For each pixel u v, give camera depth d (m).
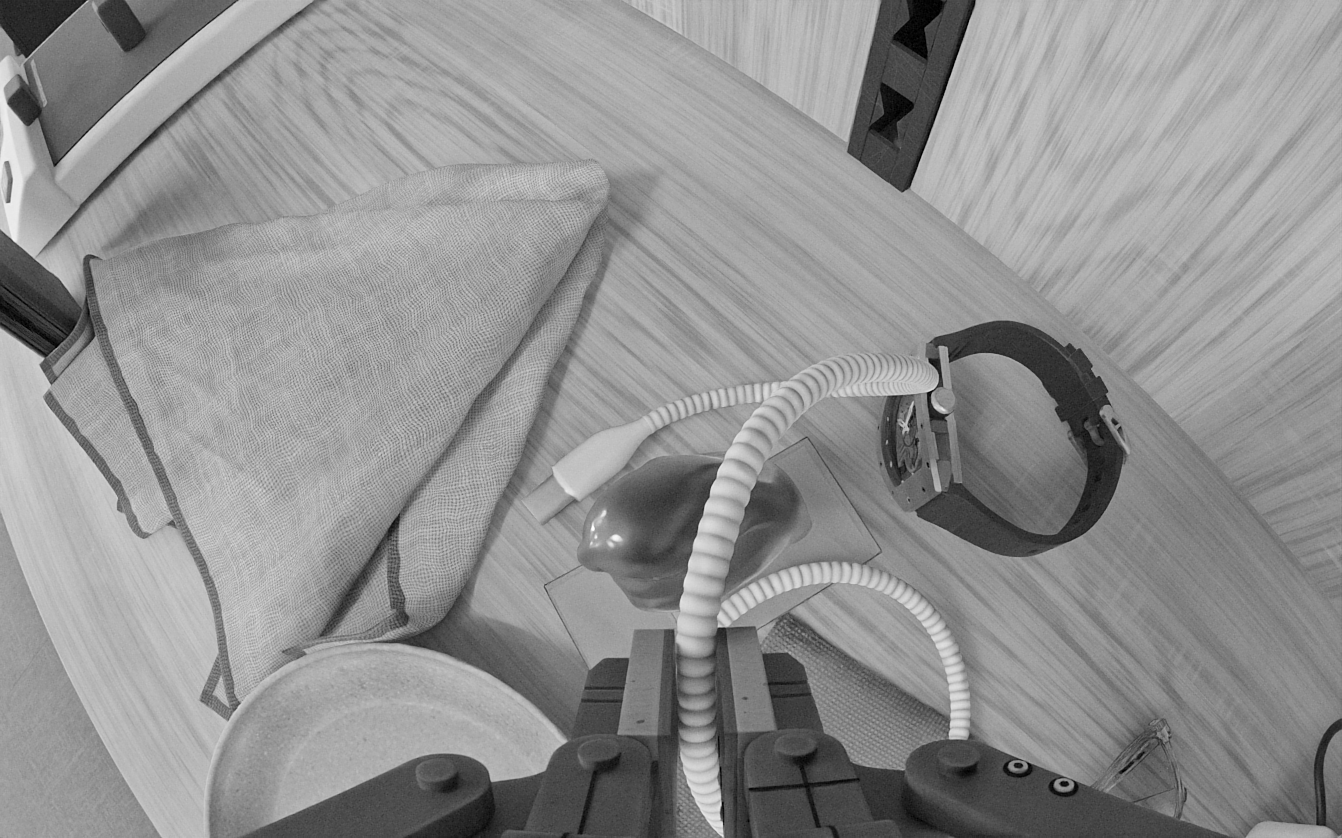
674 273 0.287
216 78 0.348
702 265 0.288
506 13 0.345
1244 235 0.173
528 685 0.238
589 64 0.328
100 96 0.308
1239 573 0.236
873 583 0.225
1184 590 0.236
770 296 0.282
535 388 0.262
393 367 0.257
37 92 0.321
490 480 0.250
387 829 0.068
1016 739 0.223
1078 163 0.212
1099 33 0.169
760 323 0.279
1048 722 0.224
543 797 0.075
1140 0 0.150
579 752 0.082
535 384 0.262
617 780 0.079
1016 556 0.236
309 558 0.238
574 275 0.279
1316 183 0.139
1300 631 0.224
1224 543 0.240
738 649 0.115
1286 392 0.193
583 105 0.319
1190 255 0.198
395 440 0.241
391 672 0.226
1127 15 0.157
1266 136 0.145
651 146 0.309
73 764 1.043
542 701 0.236
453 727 0.229
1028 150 0.226
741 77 0.322
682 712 0.119
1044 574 0.242
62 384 0.237
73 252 0.313
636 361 0.276
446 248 0.273
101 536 0.259
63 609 0.248
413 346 0.259
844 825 0.063
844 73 0.269
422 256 0.275
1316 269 0.156
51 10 1.048
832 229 0.292
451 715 0.230
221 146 0.327
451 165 0.291
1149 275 0.219
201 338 0.267
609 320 0.282
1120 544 0.244
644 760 0.083
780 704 0.104
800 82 0.293
